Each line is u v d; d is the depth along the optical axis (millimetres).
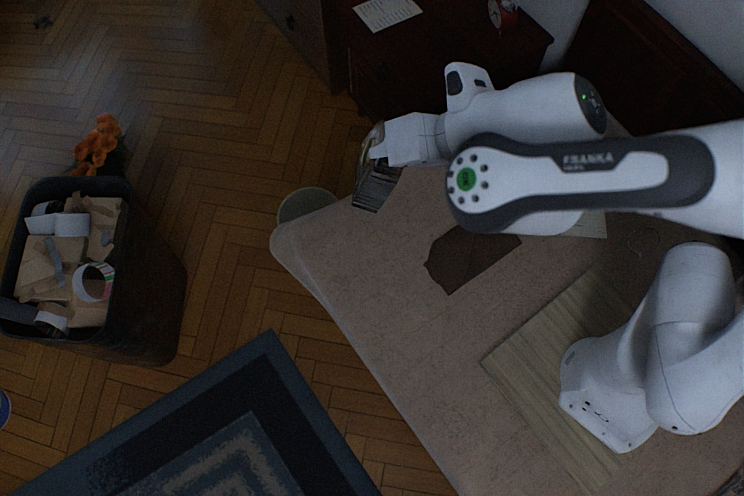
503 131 584
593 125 525
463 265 1038
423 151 652
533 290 1025
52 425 1420
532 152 472
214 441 1401
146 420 1422
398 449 1394
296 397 1444
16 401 1445
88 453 1385
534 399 931
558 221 556
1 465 1371
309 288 1147
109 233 1152
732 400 550
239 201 1681
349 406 1440
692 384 561
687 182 387
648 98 1091
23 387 1461
